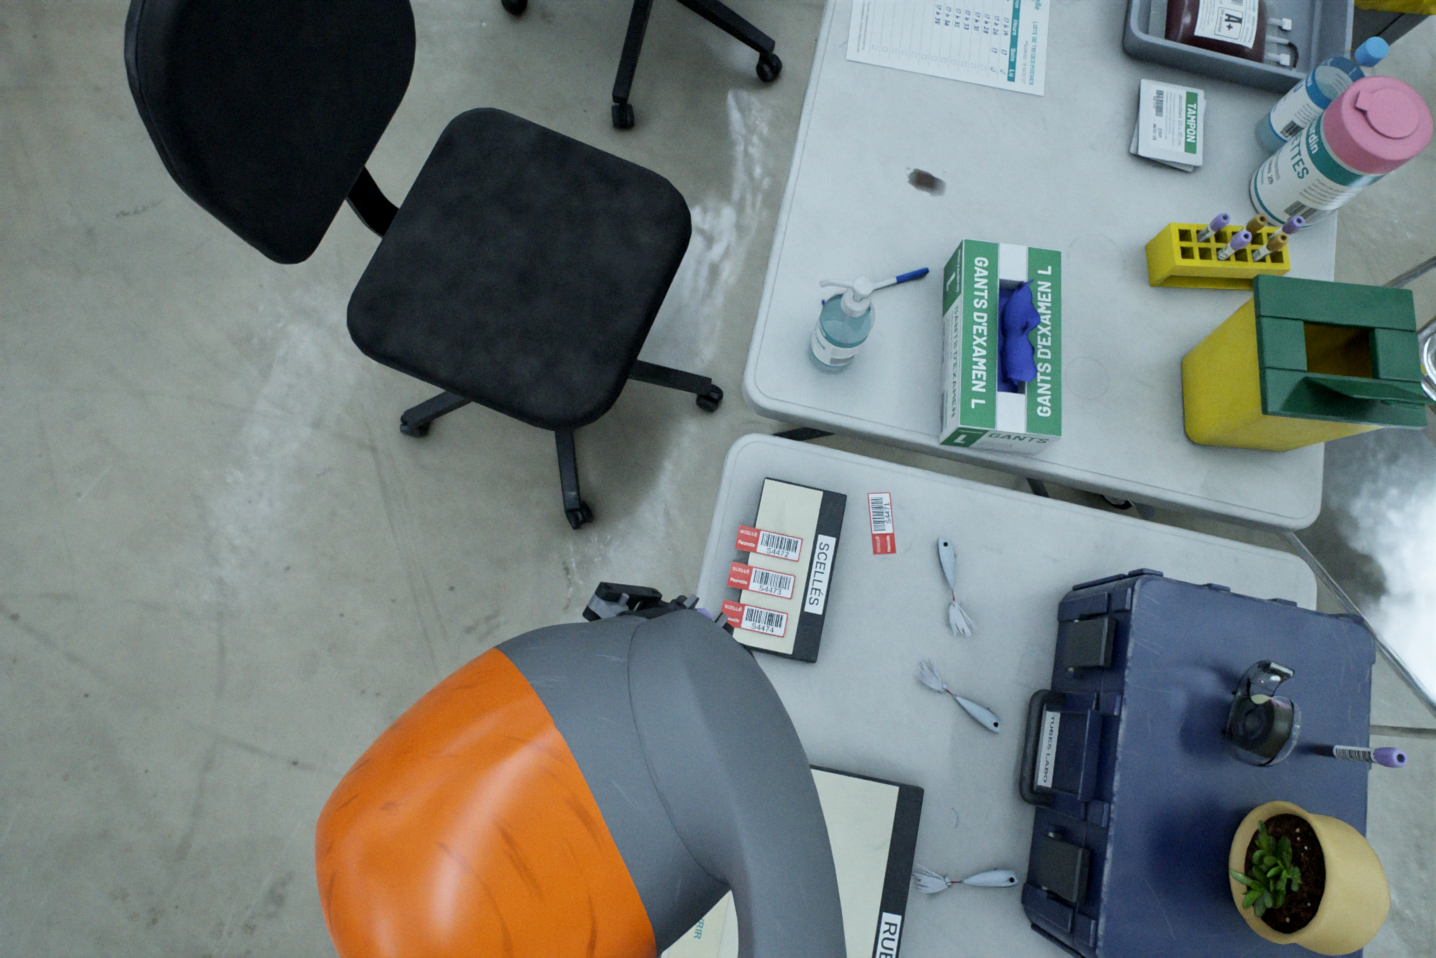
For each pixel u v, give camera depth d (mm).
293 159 1056
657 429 1788
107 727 1574
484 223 1323
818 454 1034
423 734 281
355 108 1128
